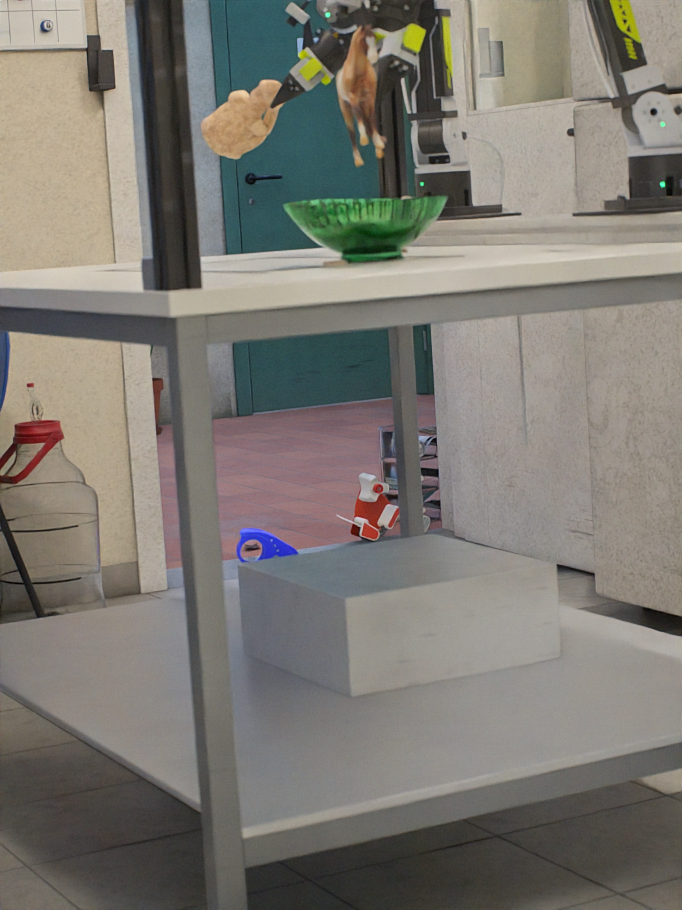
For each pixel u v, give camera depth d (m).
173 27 2.071
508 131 4.795
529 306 2.315
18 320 2.585
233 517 5.905
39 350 4.648
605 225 2.829
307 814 2.237
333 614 2.770
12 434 4.635
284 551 5.089
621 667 2.826
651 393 3.994
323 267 2.559
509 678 2.804
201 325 2.126
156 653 3.102
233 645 3.126
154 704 2.781
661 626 4.105
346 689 2.761
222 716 2.176
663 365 3.947
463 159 3.361
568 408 4.688
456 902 2.577
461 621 2.822
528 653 2.879
